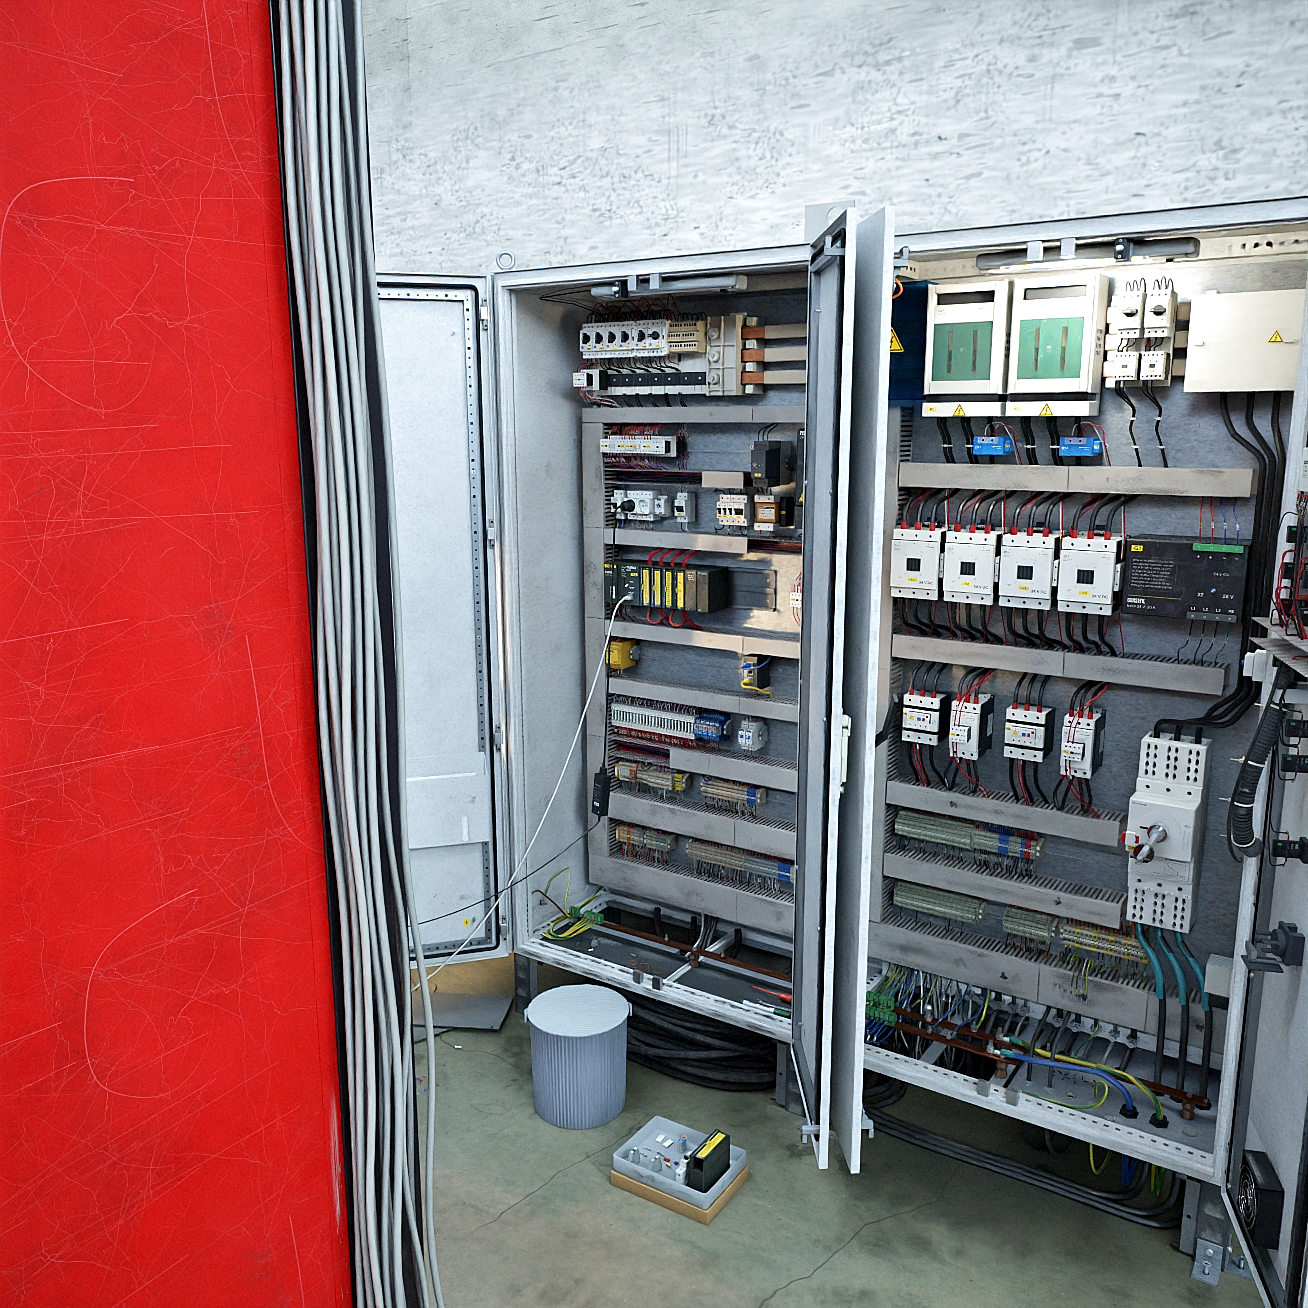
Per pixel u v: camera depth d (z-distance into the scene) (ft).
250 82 2.548
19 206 2.172
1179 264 8.683
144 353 2.410
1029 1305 7.893
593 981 11.450
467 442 10.469
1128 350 8.559
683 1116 10.013
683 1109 10.113
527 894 11.506
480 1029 11.440
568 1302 7.926
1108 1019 9.444
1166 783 8.790
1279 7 8.349
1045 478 8.988
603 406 11.592
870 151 10.176
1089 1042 9.606
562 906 12.320
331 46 2.538
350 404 2.866
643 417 10.960
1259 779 6.814
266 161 2.599
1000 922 10.171
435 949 11.268
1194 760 8.695
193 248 2.477
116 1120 2.556
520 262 12.513
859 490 7.600
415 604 10.622
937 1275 8.166
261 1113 2.893
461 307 10.228
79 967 2.442
